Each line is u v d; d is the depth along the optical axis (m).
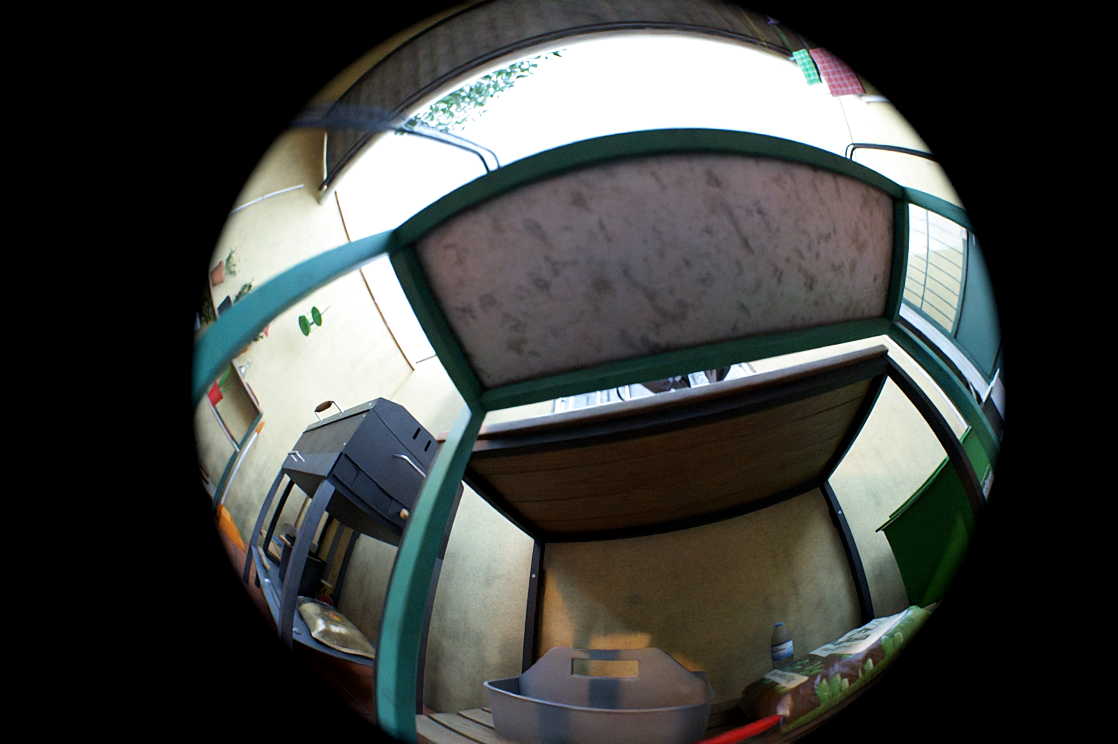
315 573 0.288
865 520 0.395
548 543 0.694
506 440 0.394
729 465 0.469
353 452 0.386
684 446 0.423
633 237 0.262
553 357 0.365
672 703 0.164
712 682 0.256
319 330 1.141
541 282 0.296
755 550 0.511
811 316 0.308
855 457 0.561
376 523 0.409
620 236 0.262
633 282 0.297
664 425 0.348
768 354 0.323
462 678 0.309
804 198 0.198
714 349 0.333
